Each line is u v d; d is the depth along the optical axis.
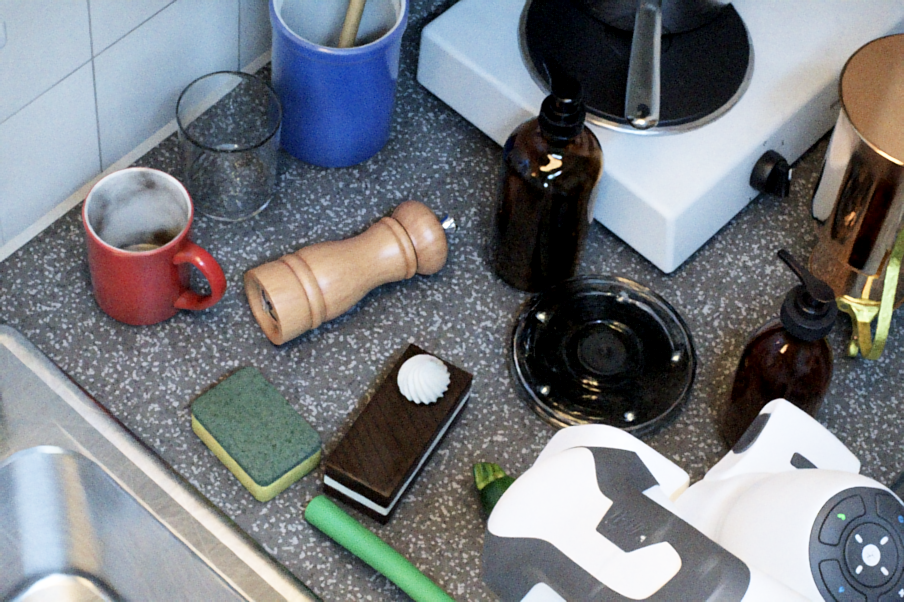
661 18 1.514
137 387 1.463
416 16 1.696
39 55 1.401
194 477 1.425
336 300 1.473
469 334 1.515
